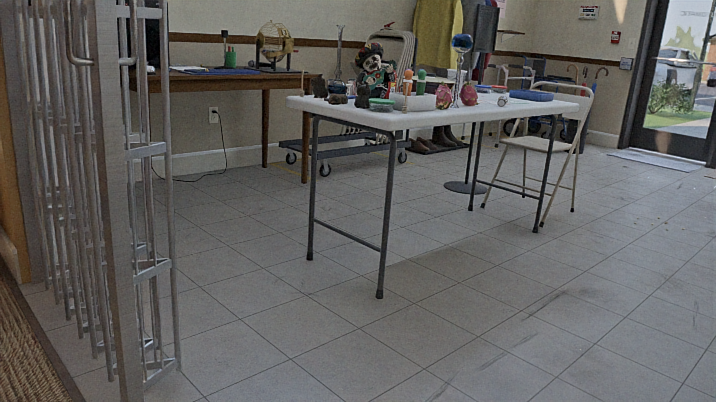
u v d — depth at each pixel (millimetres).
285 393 1501
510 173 4271
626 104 5629
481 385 1595
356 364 1659
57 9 1227
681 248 2858
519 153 5093
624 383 1641
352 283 2200
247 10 3587
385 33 4119
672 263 2638
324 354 1700
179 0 3243
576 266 2525
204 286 2083
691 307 2176
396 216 3056
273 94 3928
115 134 1092
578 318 2033
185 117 3491
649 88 5598
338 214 3021
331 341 1775
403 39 4103
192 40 3369
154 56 2907
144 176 1310
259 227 2741
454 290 2200
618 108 5687
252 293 2057
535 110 2421
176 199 3079
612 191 3950
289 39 3219
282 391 1508
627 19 5455
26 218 1909
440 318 1970
